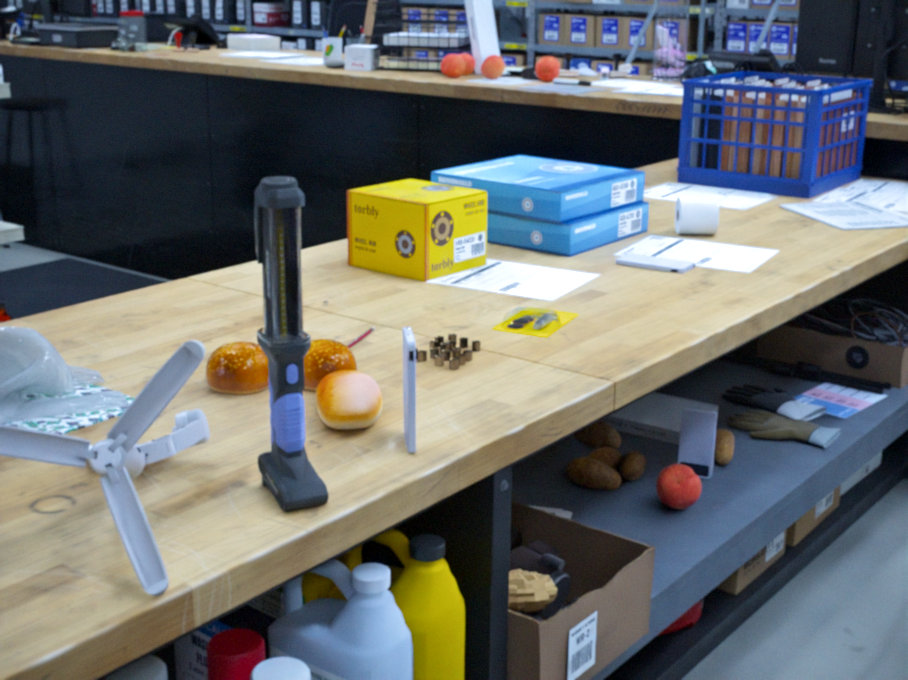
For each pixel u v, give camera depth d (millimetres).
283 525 1304
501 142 4175
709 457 2466
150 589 1152
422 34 4675
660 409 2786
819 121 3062
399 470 1446
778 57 6127
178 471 1437
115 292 5214
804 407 2839
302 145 4750
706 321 2050
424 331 1979
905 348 2987
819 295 2318
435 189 2372
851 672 2512
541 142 4077
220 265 5204
